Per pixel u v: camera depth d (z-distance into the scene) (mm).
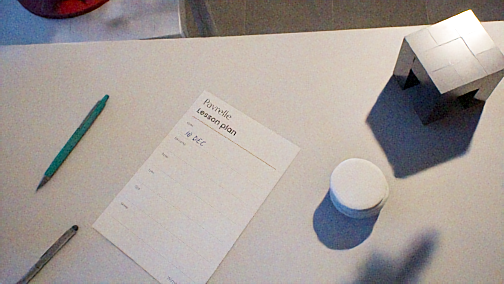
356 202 455
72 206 531
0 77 619
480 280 447
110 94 587
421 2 1493
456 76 455
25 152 567
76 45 625
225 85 571
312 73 563
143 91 583
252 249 485
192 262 487
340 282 461
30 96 600
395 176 498
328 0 1543
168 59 598
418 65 473
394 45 564
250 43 592
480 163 493
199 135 547
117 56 610
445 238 466
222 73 579
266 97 557
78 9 726
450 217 474
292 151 524
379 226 479
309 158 518
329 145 522
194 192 518
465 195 481
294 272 470
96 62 610
